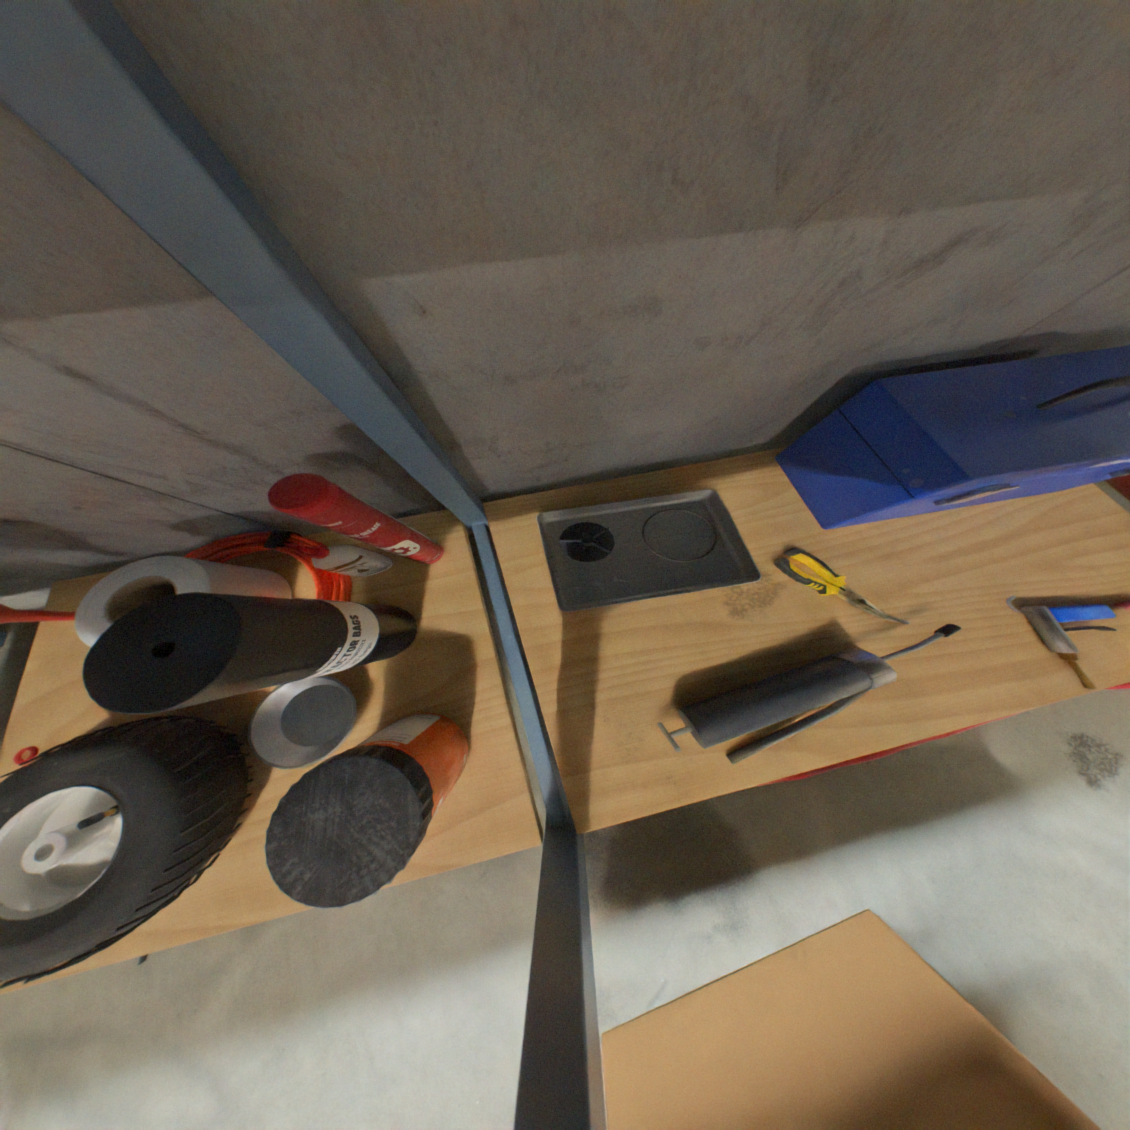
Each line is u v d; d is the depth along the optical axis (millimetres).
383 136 139
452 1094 390
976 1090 291
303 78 121
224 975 431
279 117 129
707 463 523
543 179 163
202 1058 402
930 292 295
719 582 438
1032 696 383
